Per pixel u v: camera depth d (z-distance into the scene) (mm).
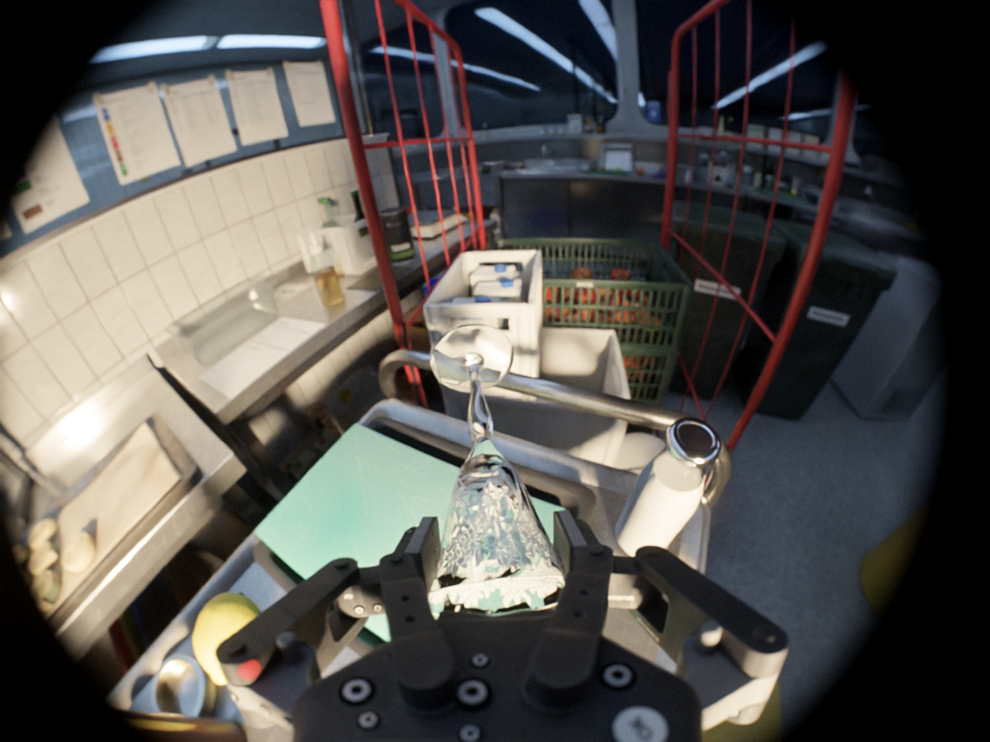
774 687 511
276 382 686
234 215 939
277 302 995
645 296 1008
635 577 88
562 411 671
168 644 230
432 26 580
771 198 1813
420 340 1685
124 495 398
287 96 3291
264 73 884
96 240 571
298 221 1176
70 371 573
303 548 305
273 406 1274
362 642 239
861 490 875
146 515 354
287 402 1335
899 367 897
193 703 189
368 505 346
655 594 85
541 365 965
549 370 970
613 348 801
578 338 880
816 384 1089
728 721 491
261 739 174
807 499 952
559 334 886
